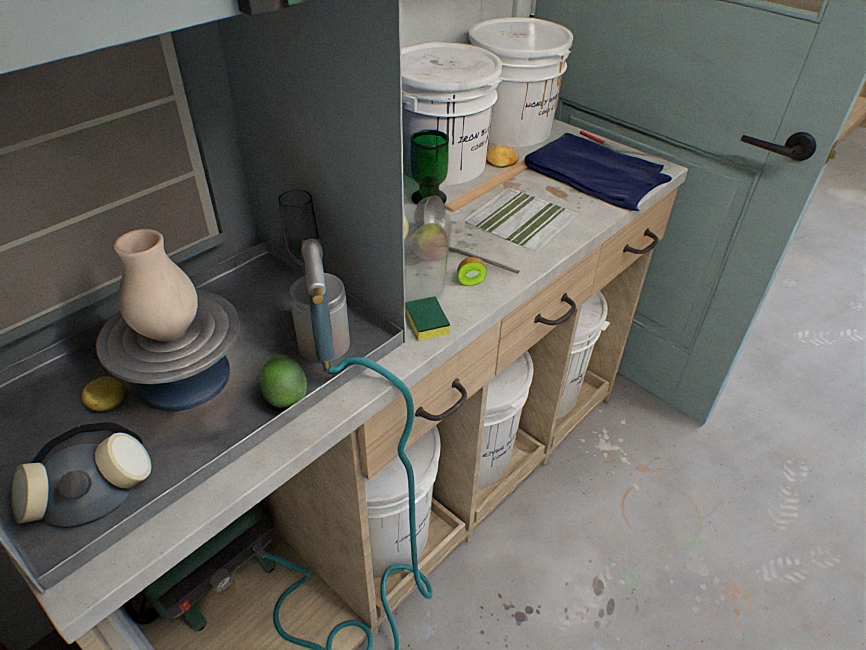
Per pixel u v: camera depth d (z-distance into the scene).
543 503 1.866
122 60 0.921
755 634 1.600
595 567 1.723
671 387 2.100
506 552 1.751
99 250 1.031
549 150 1.582
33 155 0.894
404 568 1.578
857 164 3.447
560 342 1.643
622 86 1.731
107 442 0.836
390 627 1.597
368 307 1.124
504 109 1.586
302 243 1.005
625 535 1.795
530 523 1.818
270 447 0.935
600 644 1.574
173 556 0.824
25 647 1.536
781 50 1.421
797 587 1.693
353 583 1.458
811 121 1.444
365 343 1.094
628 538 1.789
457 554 1.744
